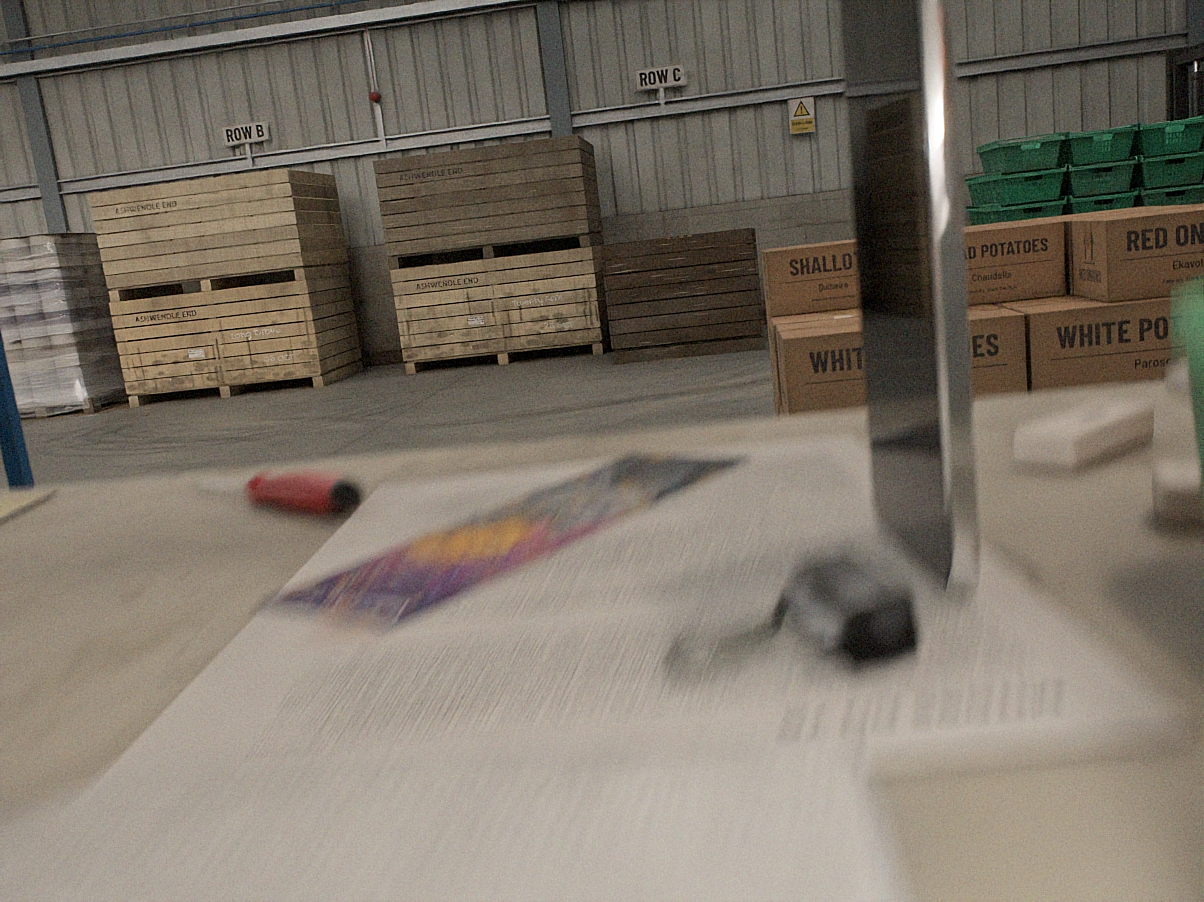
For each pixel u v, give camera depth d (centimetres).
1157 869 15.9
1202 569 27.5
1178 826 16.8
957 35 1021.2
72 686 28.6
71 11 1106.4
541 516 39.9
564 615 29.2
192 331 976.3
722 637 24.8
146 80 1110.2
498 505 42.7
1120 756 19.1
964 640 24.5
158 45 1085.0
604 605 29.6
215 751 23.2
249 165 1111.3
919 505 28.3
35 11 1107.7
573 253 962.1
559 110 1066.9
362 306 1128.5
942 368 25.4
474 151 953.0
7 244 963.8
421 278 981.0
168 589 36.8
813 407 278.5
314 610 31.9
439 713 23.8
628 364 878.6
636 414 628.5
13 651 32.1
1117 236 266.5
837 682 23.0
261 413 839.3
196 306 974.2
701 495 40.5
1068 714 20.5
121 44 1108.1
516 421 654.3
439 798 17.7
